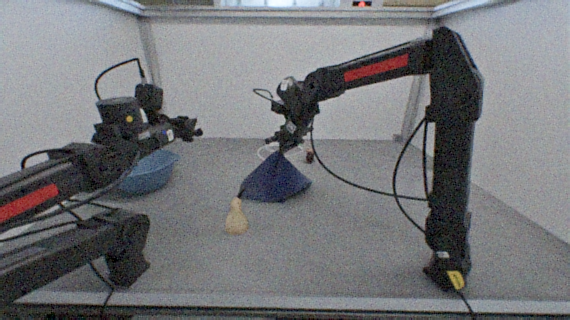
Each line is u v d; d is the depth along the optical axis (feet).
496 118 2.464
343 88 1.535
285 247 1.780
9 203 0.885
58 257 1.065
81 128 2.478
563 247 1.803
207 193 2.490
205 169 3.034
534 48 2.103
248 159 3.351
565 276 1.558
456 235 1.310
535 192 2.079
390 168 3.107
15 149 1.862
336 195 2.473
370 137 4.226
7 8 1.794
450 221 1.326
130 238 1.385
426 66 1.192
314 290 1.449
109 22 2.860
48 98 2.121
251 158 3.386
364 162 3.284
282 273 1.562
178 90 3.941
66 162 1.069
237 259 1.669
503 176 2.378
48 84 2.119
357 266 1.621
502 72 2.404
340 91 1.574
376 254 1.723
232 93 3.947
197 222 2.045
